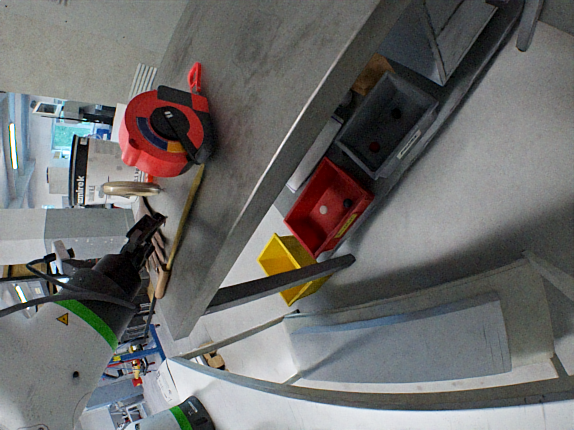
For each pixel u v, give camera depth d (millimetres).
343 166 871
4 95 2260
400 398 236
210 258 325
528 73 524
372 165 783
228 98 294
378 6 153
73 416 132
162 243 443
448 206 793
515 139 597
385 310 827
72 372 148
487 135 669
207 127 315
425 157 847
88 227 1810
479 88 664
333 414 273
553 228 518
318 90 199
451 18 237
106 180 500
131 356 2528
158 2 1090
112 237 1931
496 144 649
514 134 598
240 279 1676
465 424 157
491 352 483
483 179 694
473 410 156
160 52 1367
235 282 1720
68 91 1146
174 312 441
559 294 490
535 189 561
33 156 4878
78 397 144
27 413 99
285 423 338
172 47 484
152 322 3472
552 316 499
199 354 833
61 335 158
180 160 265
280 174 260
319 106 215
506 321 526
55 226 1585
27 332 140
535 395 125
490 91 637
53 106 2269
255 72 256
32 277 1506
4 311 117
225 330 1853
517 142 593
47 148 5063
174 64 457
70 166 419
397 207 939
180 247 398
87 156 454
